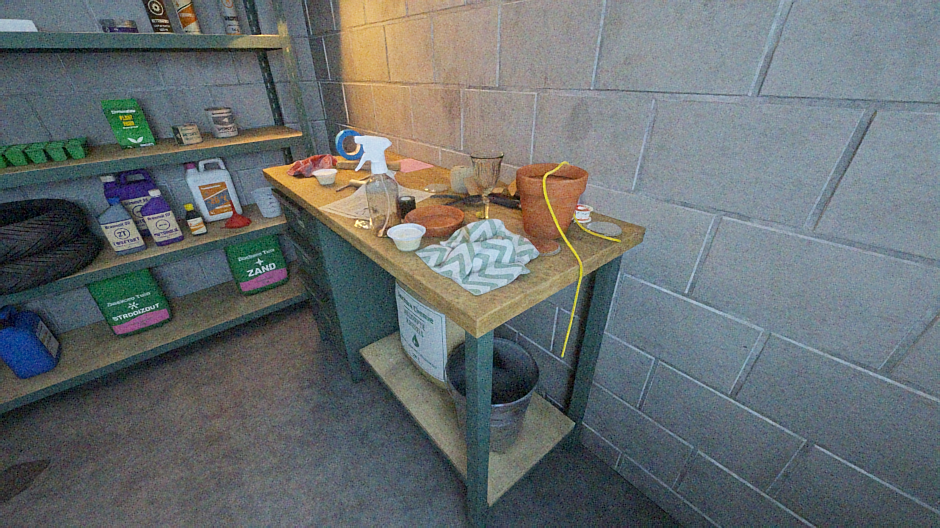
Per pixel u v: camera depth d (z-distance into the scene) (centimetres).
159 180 180.0
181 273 201.5
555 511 113.4
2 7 132.8
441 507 115.3
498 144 114.7
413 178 127.7
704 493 99.1
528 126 103.4
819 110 58.1
